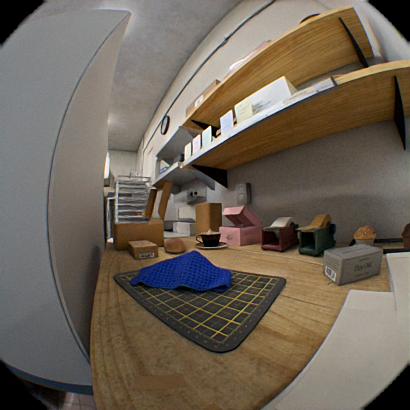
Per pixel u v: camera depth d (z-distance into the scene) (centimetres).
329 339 7.4
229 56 99.8
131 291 22.7
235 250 56.1
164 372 7.7
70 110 14.5
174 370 8.0
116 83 201.8
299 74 48.8
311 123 43.5
